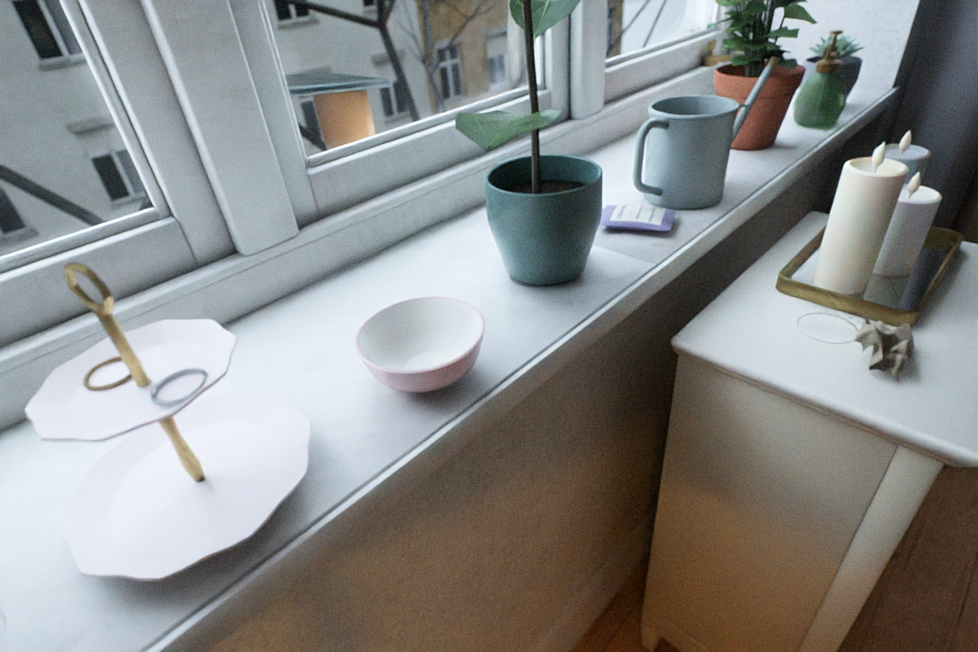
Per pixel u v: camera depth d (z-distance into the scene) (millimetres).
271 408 453
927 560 1158
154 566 339
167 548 356
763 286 703
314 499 399
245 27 548
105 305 310
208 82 517
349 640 566
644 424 971
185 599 343
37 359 498
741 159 891
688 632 921
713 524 755
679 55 1145
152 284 570
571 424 761
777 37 870
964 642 1024
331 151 678
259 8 551
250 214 590
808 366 571
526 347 526
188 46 496
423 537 597
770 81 837
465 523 650
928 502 1269
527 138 883
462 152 810
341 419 466
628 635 1088
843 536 613
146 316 551
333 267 688
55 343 503
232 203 572
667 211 717
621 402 861
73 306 526
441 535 622
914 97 1016
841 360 574
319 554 381
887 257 673
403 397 482
